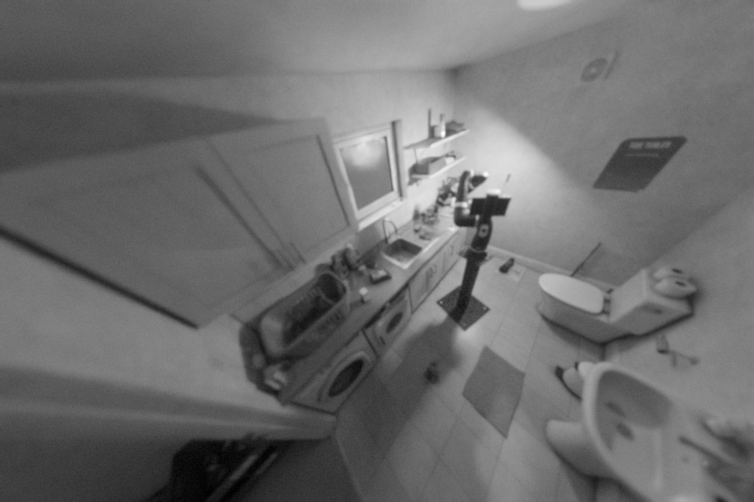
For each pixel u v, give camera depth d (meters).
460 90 1.871
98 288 0.539
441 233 1.903
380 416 1.460
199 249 0.680
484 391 1.469
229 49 0.549
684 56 1.025
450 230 1.917
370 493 1.169
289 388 0.983
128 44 0.433
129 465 1.038
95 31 0.374
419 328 1.988
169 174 0.560
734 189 1.132
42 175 0.421
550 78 1.409
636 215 1.481
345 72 1.059
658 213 1.395
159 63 0.544
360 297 1.404
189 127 0.733
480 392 1.468
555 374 1.482
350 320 1.256
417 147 1.668
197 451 1.212
